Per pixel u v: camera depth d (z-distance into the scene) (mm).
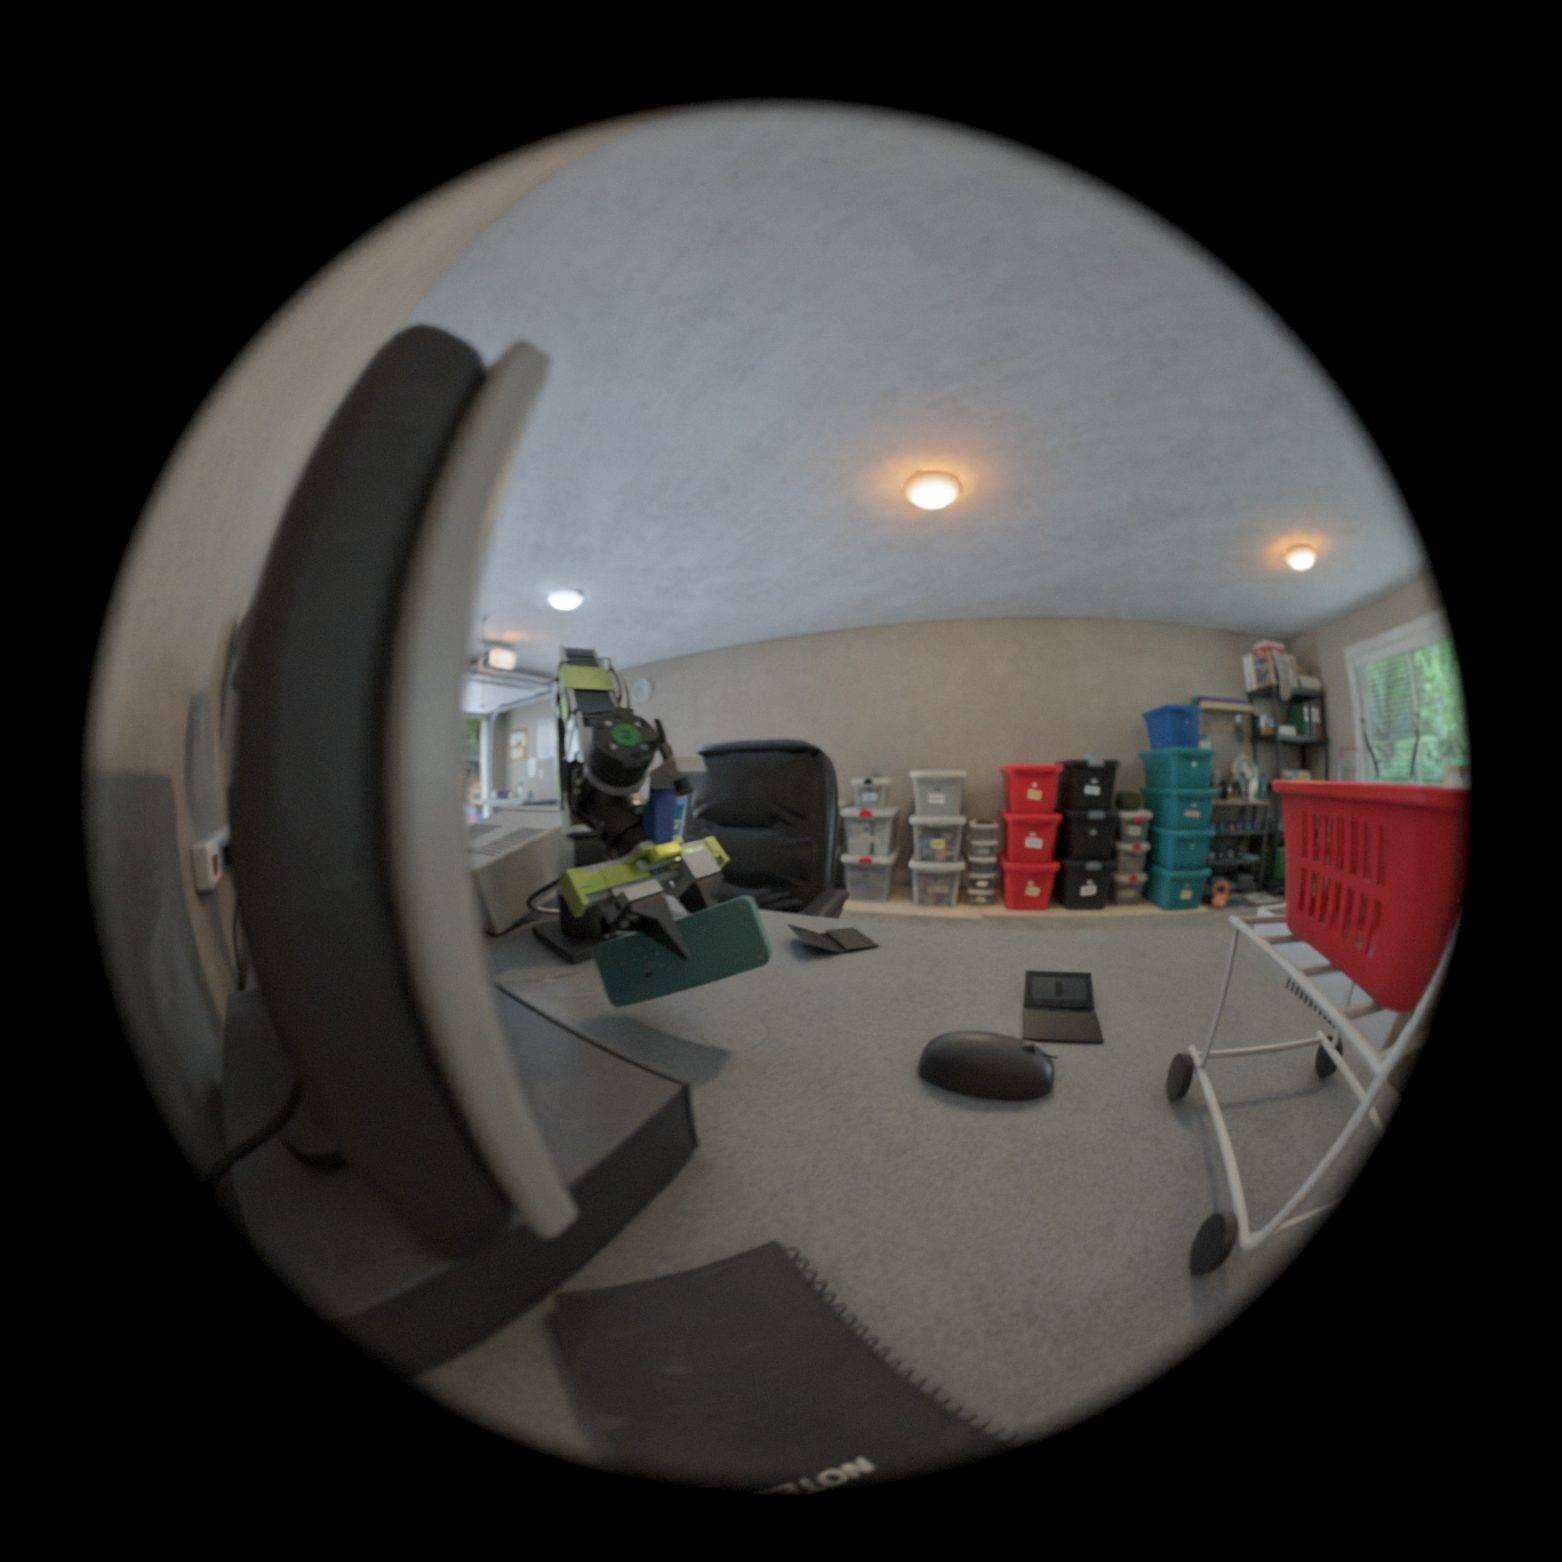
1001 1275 82
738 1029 342
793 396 1072
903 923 2614
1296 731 1651
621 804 369
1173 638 2426
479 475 55
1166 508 1154
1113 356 496
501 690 4680
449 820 62
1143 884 2468
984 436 1154
